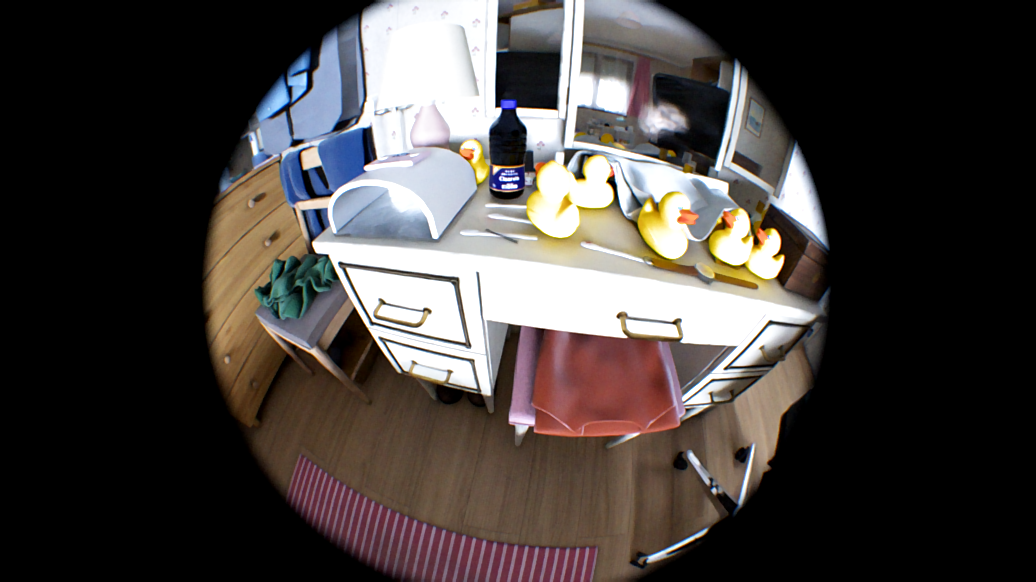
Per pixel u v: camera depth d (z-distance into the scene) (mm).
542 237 307
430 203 267
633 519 500
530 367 499
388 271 327
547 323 354
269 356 684
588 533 486
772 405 692
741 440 620
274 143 450
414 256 286
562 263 269
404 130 564
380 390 849
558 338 505
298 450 556
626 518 509
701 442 674
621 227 342
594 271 263
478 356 455
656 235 276
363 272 348
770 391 757
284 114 382
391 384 877
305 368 783
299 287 564
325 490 475
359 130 501
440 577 336
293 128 428
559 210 277
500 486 628
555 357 475
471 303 351
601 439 751
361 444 666
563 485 631
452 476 641
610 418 402
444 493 591
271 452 487
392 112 523
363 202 355
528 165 406
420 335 434
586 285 275
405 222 320
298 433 611
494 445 740
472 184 385
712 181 361
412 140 430
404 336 459
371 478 577
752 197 482
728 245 262
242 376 498
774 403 696
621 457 691
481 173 416
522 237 302
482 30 355
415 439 725
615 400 431
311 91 350
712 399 447
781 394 718
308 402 731
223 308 428
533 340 550
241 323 527
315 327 525
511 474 663
